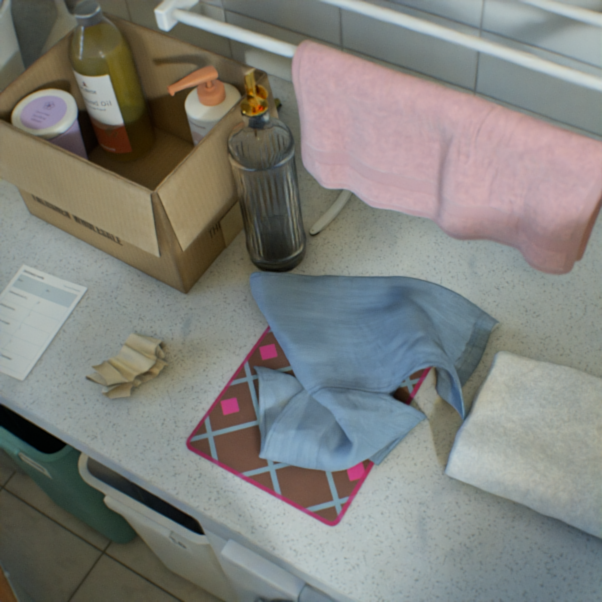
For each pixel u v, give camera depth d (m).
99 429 1.005
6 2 1.133
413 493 0.937
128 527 1.812
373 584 0.884
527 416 0.931
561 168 0.659
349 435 0.914
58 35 1.336
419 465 0.954
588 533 0.898
